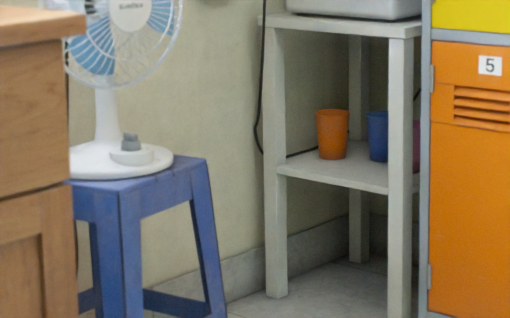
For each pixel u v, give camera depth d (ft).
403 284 7.620
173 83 7.645
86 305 6.873
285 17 7.871
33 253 4.611
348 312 8.100
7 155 4.419
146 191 5.927
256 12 8.164
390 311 7.710
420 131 7.803
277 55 8.013
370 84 9.077
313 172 7.975
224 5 7.910
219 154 8.074
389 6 7.376
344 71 9.026
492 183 6.885
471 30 6.794
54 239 4.648
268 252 8.357
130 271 5.843
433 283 7.305
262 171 8.446
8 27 4.264
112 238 5.802
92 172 5.909
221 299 6.514
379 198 9.221
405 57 7.286
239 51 8.085
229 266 8.275
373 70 9.033
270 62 8.015
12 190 4.459
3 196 4.433
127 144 6.004
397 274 7.614
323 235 9.065
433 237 7.240
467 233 7.067
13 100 4.406
